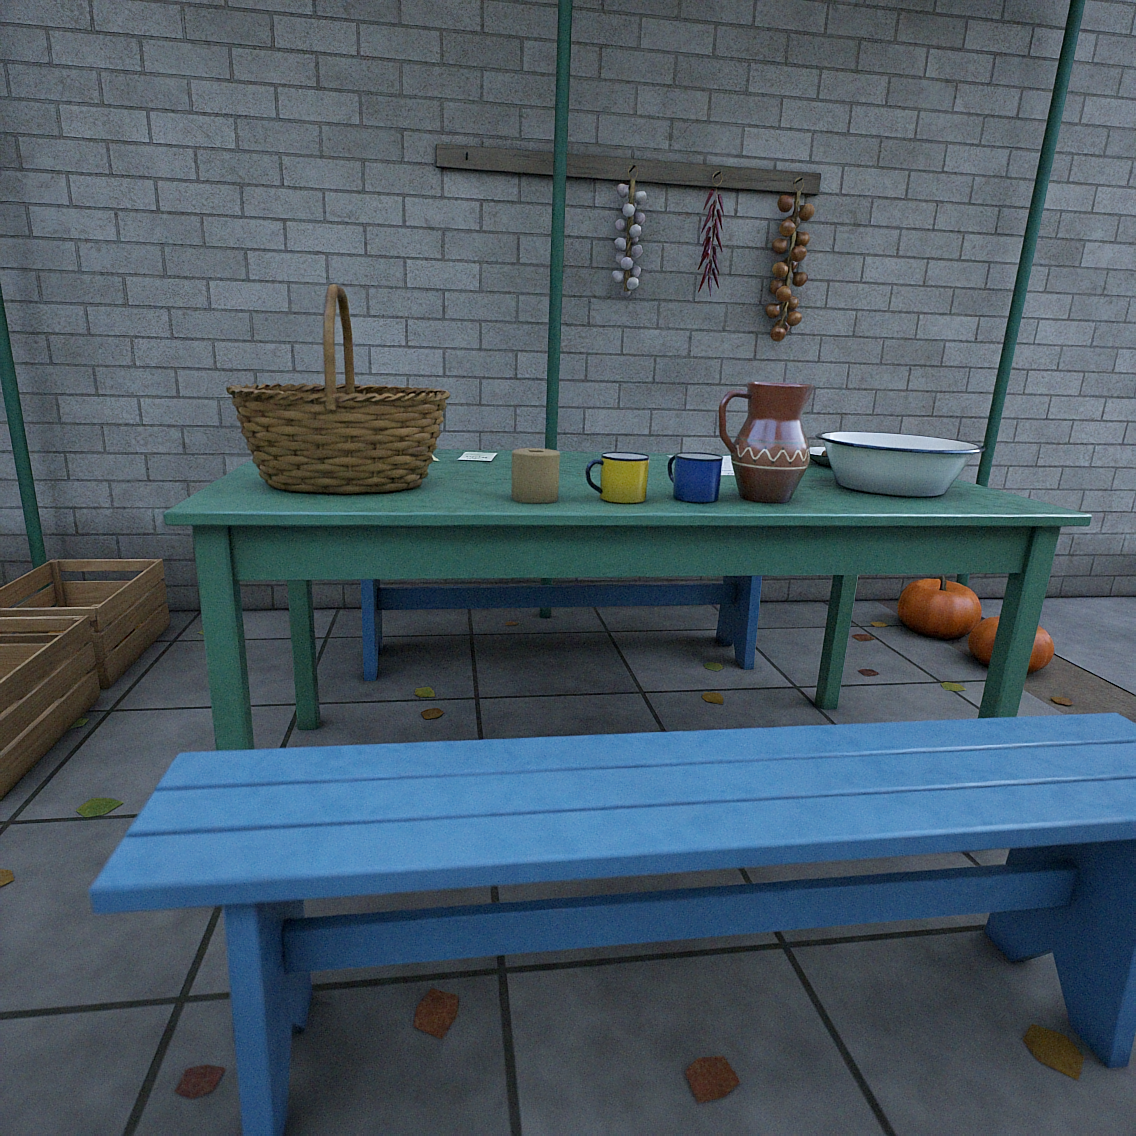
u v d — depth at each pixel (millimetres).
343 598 2857
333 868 818
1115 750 1134
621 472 1285
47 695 1816
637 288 2689
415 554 1242
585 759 1054
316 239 2491
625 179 2559
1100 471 3187
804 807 961
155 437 2593
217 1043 1091
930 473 1428
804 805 965
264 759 1024
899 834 916
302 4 2299
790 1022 1160
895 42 2580
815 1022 1162
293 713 2054
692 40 2486
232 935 843
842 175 2681
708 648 2614
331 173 2442
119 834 1535
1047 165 2631
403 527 1226
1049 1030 1161
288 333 2561
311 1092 1025
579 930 1040
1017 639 1451
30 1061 1054
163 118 2331
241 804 924
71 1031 1101
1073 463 3156
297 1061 1068
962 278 2855
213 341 2533
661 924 1058
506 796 961
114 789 1685
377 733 1967
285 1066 983
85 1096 1008
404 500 1266
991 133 2716
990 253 2843
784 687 2330
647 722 2078
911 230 2774
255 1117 902
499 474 1553
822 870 1506
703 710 2160
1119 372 3066
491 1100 1024
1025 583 1420
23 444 2409
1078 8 2496
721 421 1341
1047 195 2812
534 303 2651
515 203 2549
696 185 2600
